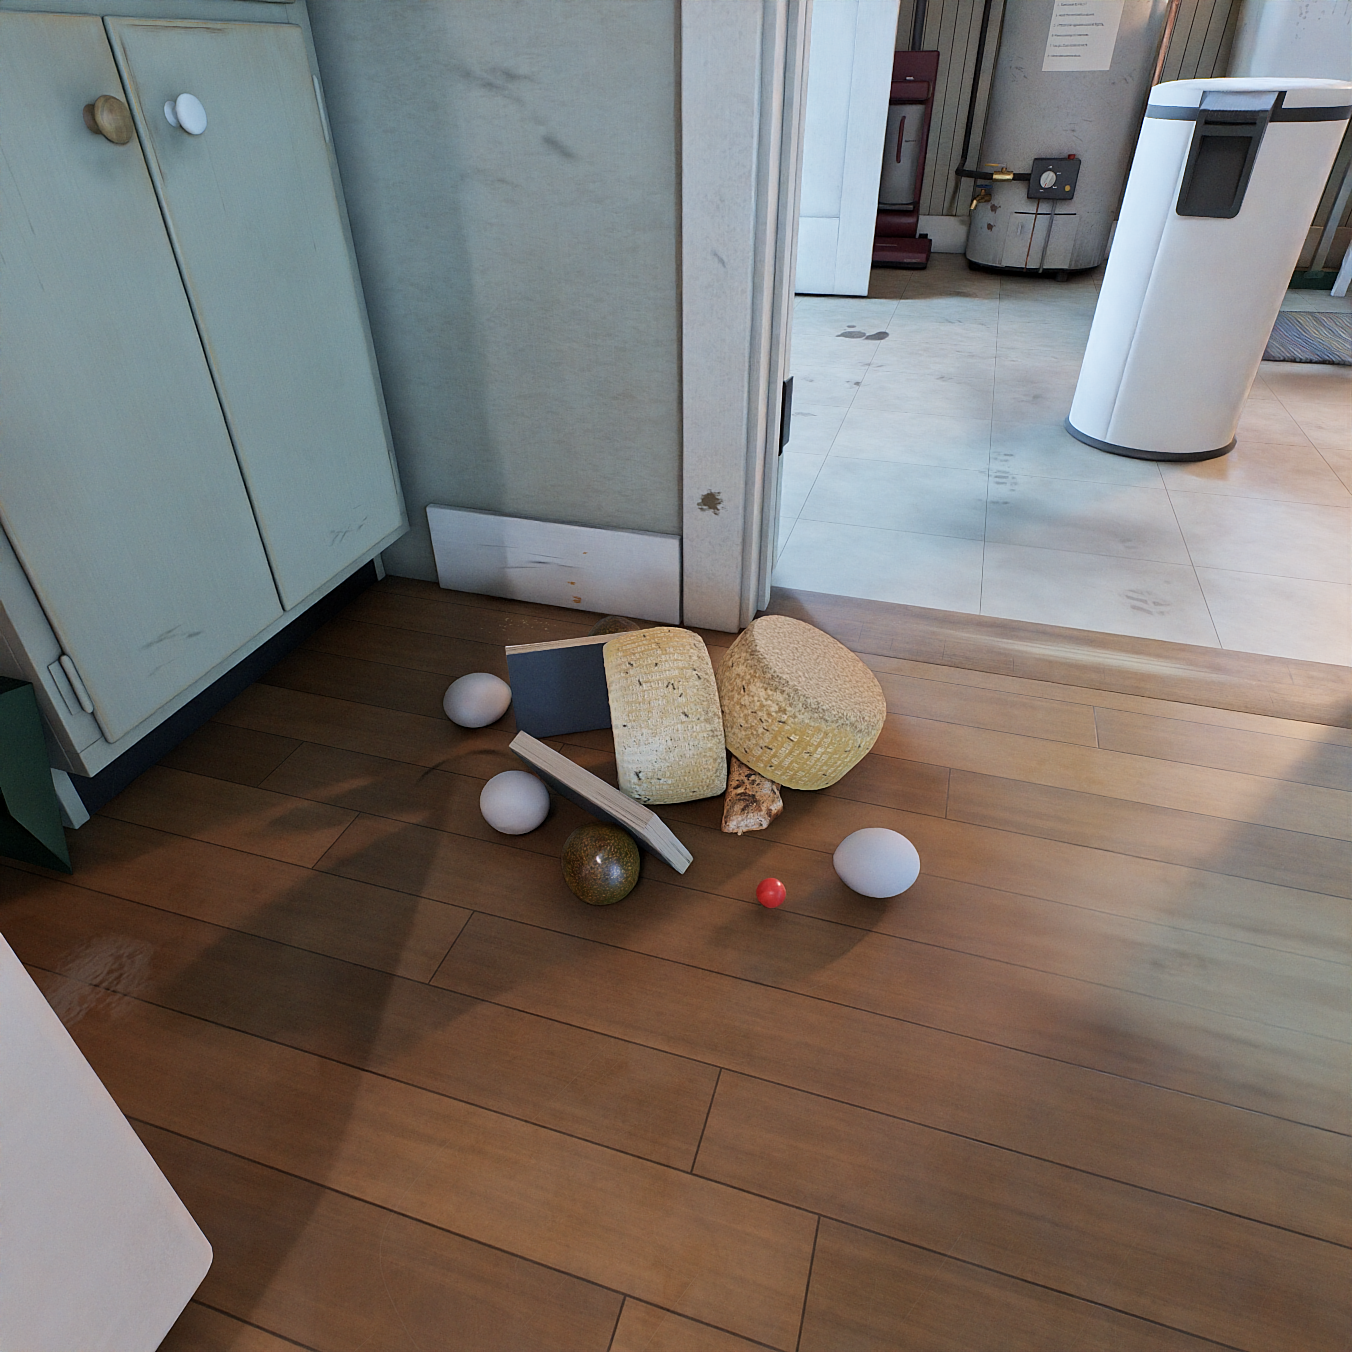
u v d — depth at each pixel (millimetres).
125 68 751
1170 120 1473
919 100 3200
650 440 1101
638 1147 637
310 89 953
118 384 792
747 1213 600
